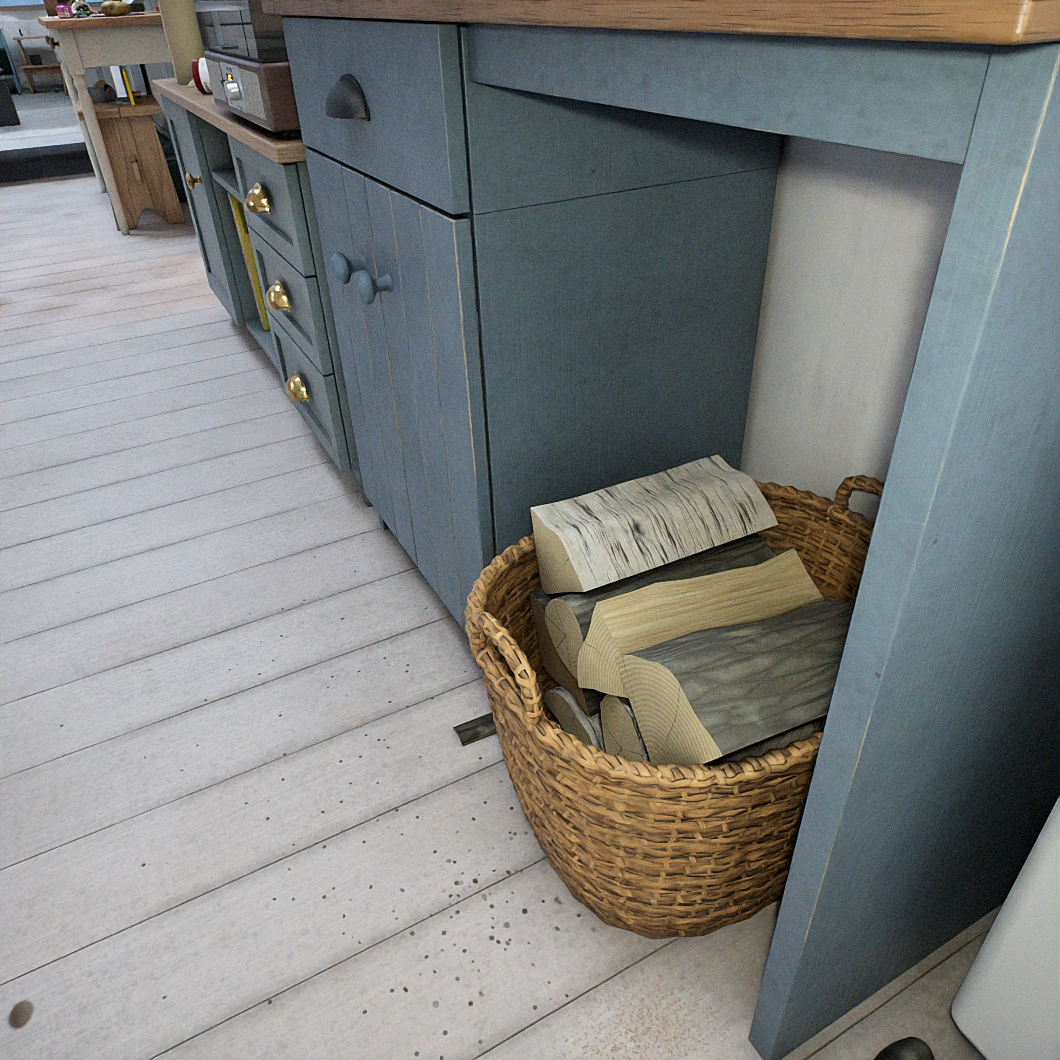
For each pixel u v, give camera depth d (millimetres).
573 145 742
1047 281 338
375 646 1180
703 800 627
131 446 1733
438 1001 764
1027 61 288
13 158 5006
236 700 1099
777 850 720
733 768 605
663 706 649
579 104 726
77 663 1172
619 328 867
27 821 949
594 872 744
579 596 795
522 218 752
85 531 1462
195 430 1786
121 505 1533
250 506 1514
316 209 1124
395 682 1117
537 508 843
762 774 606
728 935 807
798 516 936
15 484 1614
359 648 1178
